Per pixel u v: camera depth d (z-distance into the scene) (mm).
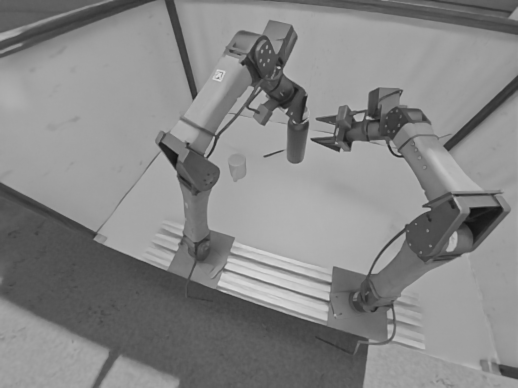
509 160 620
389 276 393
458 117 798
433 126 865
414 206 812
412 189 865
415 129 331
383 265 668
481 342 528
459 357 509
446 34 604
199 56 938
